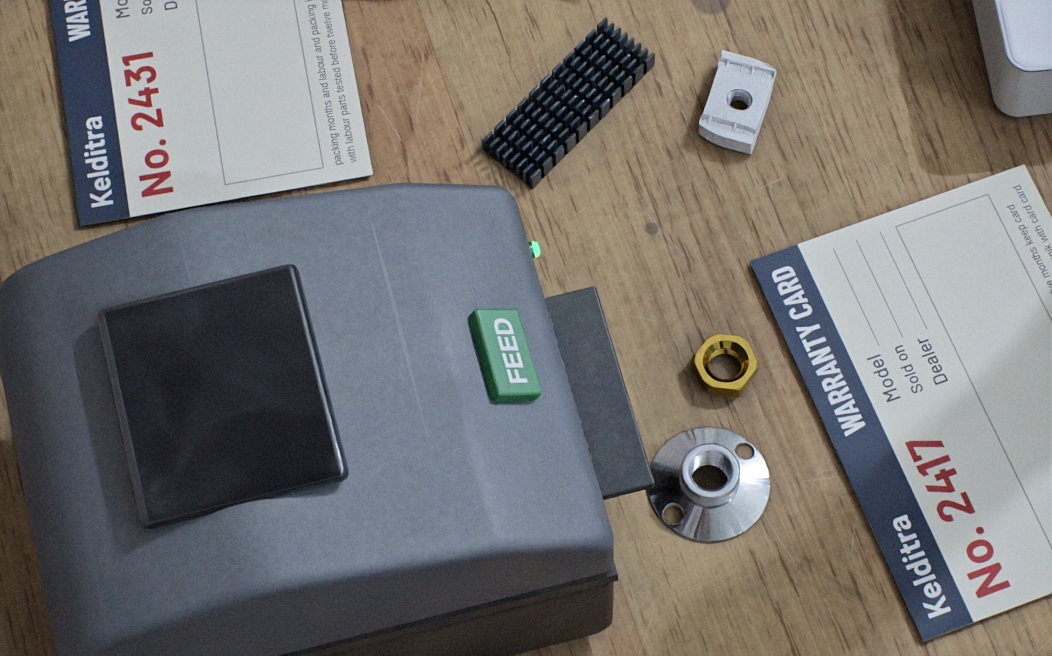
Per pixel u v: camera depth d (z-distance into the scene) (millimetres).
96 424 831
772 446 955
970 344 967
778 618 929
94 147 1007
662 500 945
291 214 860
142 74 1020
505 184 1000
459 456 833
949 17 1026
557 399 860
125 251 851
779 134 1007
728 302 978
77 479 827
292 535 809
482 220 882
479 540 821
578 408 899
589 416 898
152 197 998
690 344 972
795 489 948
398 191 872
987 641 924
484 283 869
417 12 1032
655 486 948
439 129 1010
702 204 995
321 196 866
